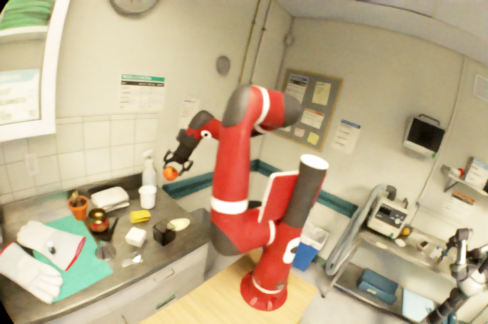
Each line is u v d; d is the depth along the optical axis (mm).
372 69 1548
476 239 1123
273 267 648
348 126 1760
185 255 855
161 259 756
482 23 546
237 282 767
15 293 251
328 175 1942
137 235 787
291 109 550
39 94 396
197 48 1179
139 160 1144
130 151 1071
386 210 1361
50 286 387
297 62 1933
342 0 1224
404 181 1534
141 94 1006
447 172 1175
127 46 826
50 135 652
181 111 1283
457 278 710
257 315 637
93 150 875
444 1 645
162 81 1082
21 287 299
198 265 1032
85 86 733
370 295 1472
